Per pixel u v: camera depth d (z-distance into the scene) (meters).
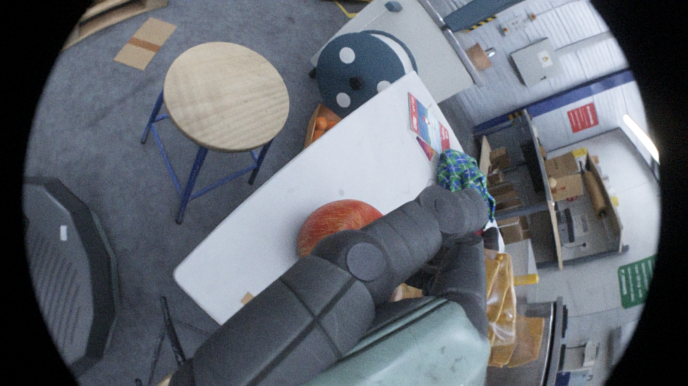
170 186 0.764
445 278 0.079
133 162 0.679
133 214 0.654
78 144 0.525
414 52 0.948
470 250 0.096
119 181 0.634
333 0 1.792
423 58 0.947
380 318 0.059
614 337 0.713
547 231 1.975
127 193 0.650
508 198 1.884
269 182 0.223
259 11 1.206
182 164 0.808
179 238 0.751
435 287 0.079
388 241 0.073
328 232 0.184
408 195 0.362
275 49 1.224
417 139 0.424
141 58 0.717
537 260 1.843
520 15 1.886
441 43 0.860
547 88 2.321
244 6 1.137
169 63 0.812
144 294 0.619
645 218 0.986
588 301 1.150
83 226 0.390
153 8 0.741
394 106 0.403
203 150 0.468
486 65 0.975
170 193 0.760
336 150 0.287
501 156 2.754
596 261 1.300
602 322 0.925
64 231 0.329
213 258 0.175
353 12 1.950
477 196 0.101
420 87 0.508
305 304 0.052
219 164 0.909
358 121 0.327
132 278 0.605
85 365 0.285
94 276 0.378
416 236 0.077
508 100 2.774
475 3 0.661
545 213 2.153
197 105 0.442
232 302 0.175
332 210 0.195
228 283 0.178
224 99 0.487
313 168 0.260
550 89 2.300
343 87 0.998
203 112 0.449
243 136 0.502
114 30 0.609
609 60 1.415
